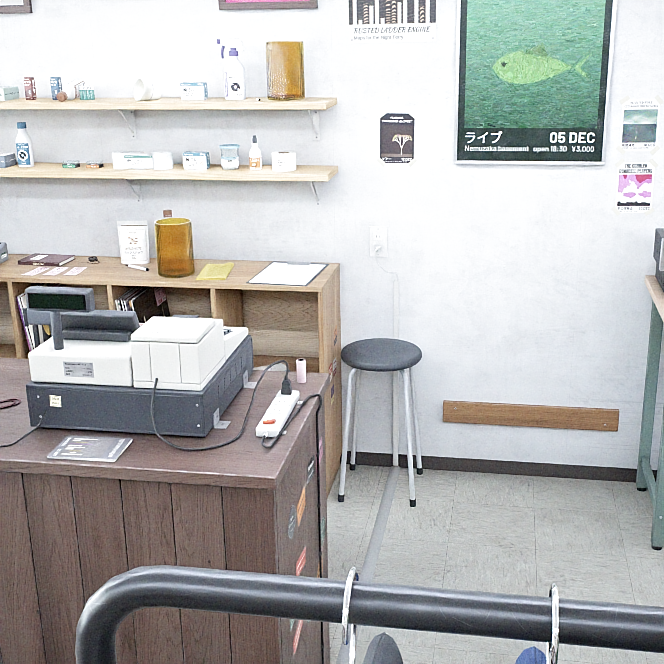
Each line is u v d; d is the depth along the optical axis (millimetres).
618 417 3749
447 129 3538
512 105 3464
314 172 3485
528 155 3509
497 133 3504
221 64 3608
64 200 3888
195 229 3829
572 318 3677
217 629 2098
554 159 3497
